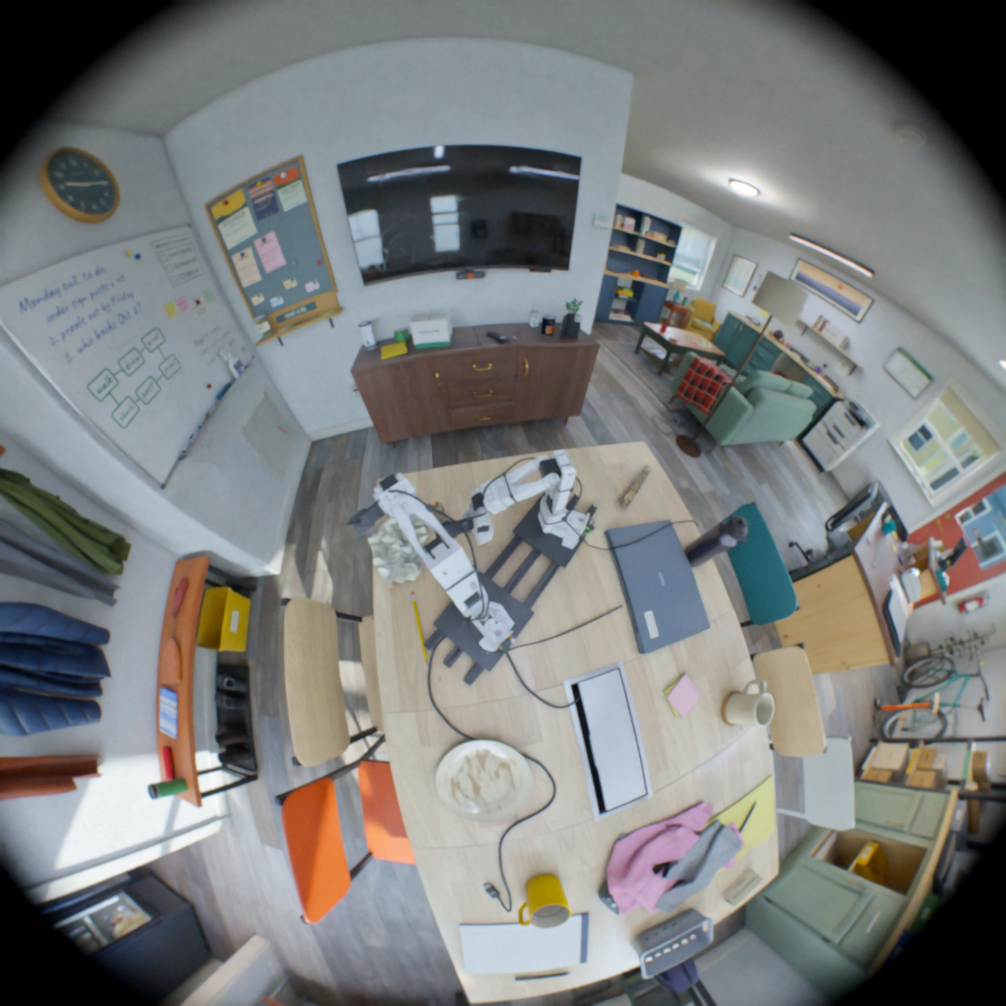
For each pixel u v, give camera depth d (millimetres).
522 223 879
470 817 301
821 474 1790
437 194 692
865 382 994
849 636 503
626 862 206
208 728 688
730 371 1705
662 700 422
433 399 1482
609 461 777
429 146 463
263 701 911
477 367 1352
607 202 787
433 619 541
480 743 390
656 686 441
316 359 1375
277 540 1358
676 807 272
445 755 375
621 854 220
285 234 655
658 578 553
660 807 281
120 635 400
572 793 334
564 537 597
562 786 345
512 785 349
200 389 743
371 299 1164
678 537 633
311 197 543
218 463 917
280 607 1211
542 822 300
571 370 1459
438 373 1336
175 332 507
